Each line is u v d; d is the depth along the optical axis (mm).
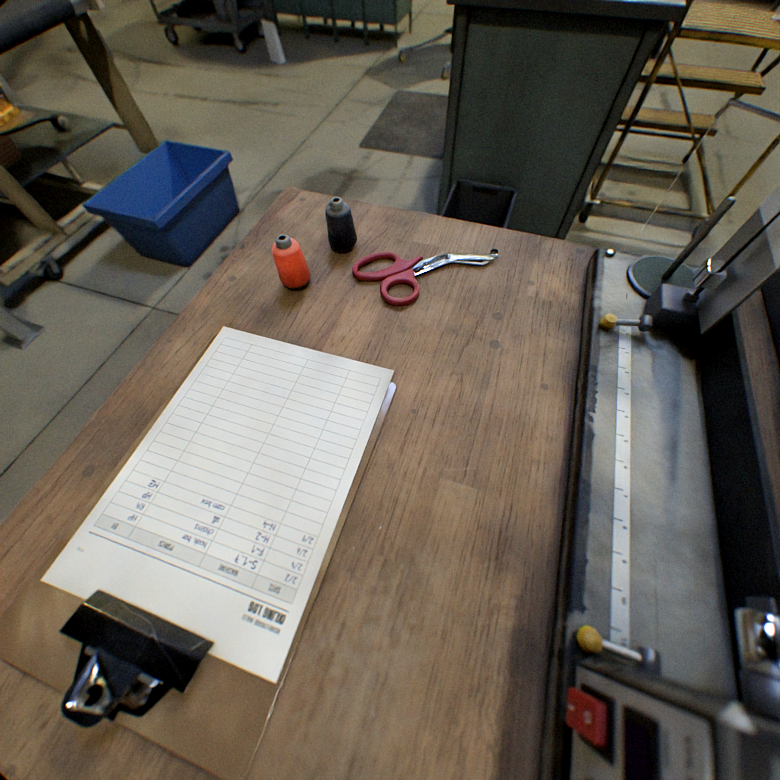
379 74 2951
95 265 1816
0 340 1576
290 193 564
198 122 2577
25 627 274
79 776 234
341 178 2181
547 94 1186
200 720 245
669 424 322
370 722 245
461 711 248
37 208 1577
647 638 243
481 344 407
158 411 366
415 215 530
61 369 1492
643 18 967
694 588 257
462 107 1292
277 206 547
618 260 431
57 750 241
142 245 1738
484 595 282
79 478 335
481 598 281
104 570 292
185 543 302
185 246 1724
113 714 247
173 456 341
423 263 470
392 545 302
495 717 246
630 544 272
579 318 425
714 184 2083
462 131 1356
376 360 398
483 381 382
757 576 235
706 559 266
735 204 1984
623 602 253
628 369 351
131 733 245
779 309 406
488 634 269
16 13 1263
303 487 324
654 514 283
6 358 1525
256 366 392
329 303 443
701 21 1304
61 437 1334
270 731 244
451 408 367
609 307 393
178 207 1593
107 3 4048
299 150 2358
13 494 1229
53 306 1675
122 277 1768
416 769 234
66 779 233
